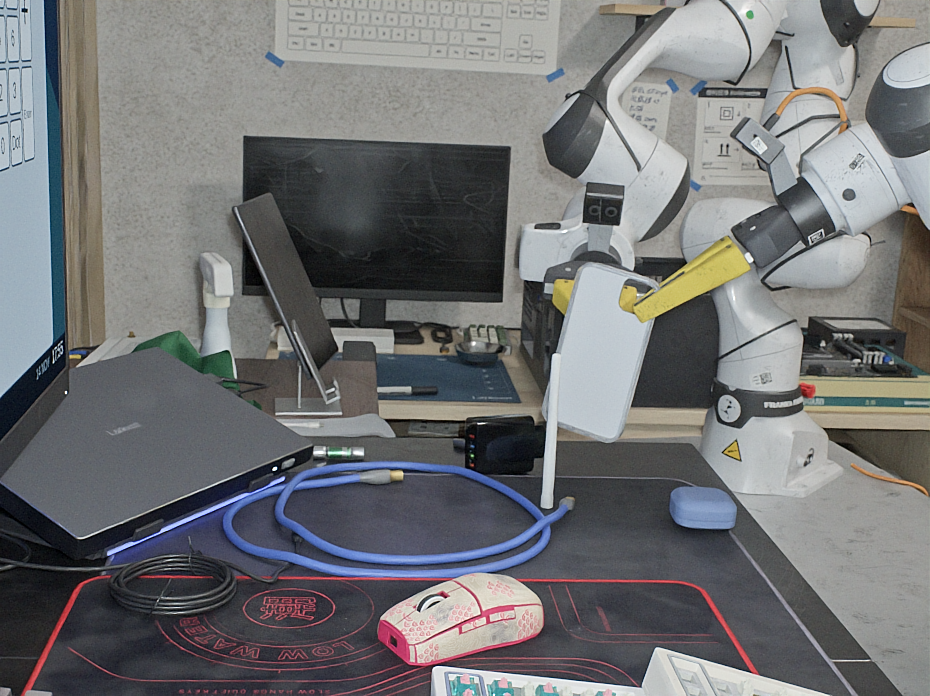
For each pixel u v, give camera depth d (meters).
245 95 2.680
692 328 2.221
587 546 1.126
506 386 2.337
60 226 0.826
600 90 1.470
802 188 1.158
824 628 0.993
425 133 2.729
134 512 1.066
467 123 2.731
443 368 2.445
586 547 1.124
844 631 0.989
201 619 0.943
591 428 1.258
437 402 2.220
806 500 1.711
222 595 0.962
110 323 2.772
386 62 2.686
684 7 1.547
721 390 1.737
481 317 2.835
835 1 1.603
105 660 0.875
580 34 2.706
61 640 0.901
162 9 2.626
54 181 0.806
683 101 2.757
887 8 2.745
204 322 2.788
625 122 1.466
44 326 0.789
